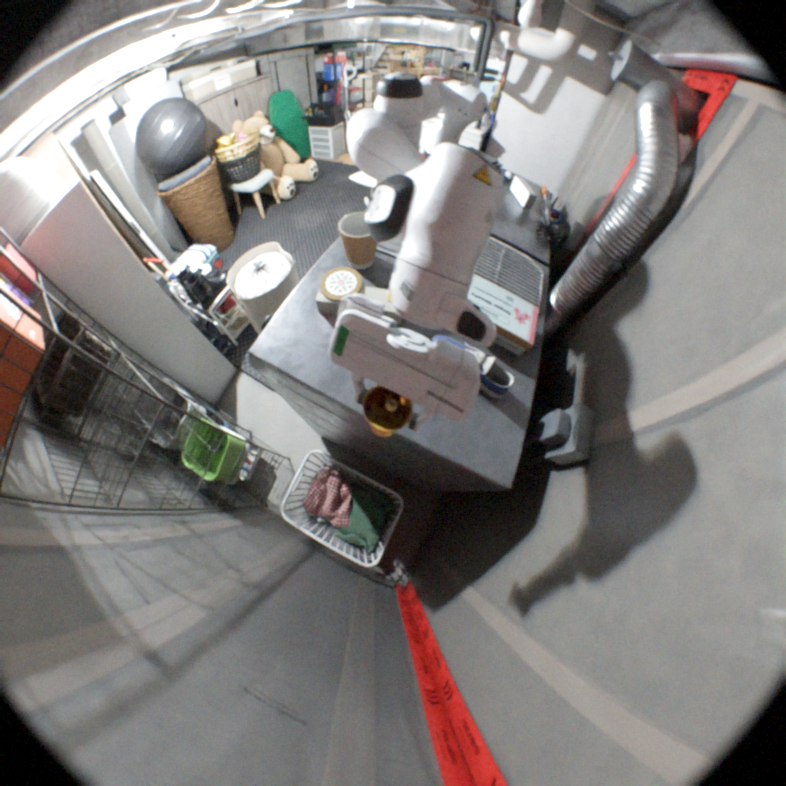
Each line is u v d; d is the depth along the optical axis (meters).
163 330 0.883
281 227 2.062
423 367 0.294
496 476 0.455
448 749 0.197
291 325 0.549
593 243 0.443
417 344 0.289
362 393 0.348
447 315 0.240
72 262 0.372
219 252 1.934
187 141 1.005
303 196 2.276
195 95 1.094
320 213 2.152
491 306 0.525
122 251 0.547
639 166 0.255
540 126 0.876
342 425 0.695
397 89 0.322
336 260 0.629
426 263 0.221
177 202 1.290
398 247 0.293
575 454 0.407
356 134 0.326
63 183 0.545
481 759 0.155
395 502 1.211
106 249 0.481
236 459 0.922
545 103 0.753
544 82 0.658
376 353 0.304
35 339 0.147
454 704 0.308
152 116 0.720
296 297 0.578
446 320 0.243
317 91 2.431
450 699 0.329
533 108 0.810
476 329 0.241
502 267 0.663
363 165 0.362
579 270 0.512
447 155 0.180
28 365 0.138
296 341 0.534
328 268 0.617
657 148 0.201
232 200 2.233
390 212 0.236
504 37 0.496
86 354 0.237
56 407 0.322
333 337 0.314
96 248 0.441
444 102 0.492
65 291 0.382
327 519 1.248
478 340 0.244
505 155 1.129
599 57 0.391
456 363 0.267
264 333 0.538
